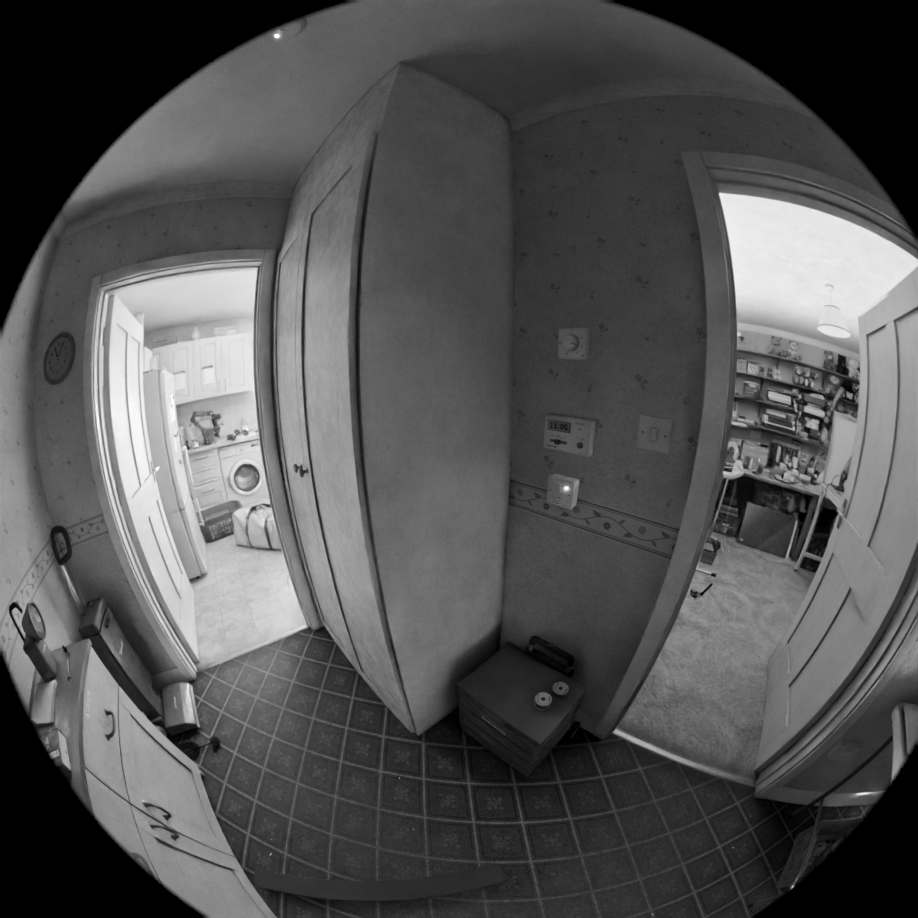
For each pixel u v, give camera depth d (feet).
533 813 2.317
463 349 2.506
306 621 5.250
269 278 3.164
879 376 1.322
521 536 3.542
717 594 6.029
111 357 1.880
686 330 1.827
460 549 3.122
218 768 1.997
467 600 3.432
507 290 2.686
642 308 2.010
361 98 1.178
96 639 1.347
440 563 2.953
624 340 2.208
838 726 0.865
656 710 3.555
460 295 2.312
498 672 3.262
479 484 3.095
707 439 1.919
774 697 2.688
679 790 2.152
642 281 1.923
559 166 1.889
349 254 1.612
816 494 5.850
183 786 1.105
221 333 8.208
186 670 3.150
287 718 3.283
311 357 2.450
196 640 4.075
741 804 1.473
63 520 1.369
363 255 1.619
